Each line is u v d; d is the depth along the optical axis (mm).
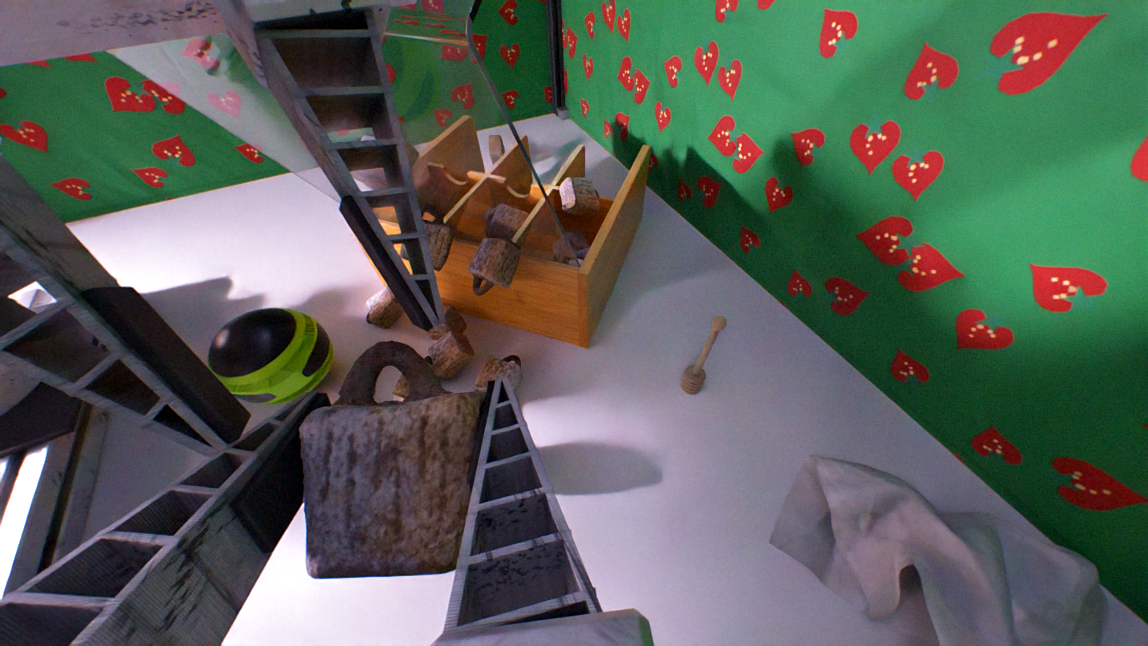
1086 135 220
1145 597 273
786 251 431
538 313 401
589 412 375
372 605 279
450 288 419
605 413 375
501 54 665
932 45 262
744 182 446
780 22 344
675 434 363
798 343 430
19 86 447
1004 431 311
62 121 480
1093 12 203
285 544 303
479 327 439
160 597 57
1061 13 211
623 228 442
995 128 250
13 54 71
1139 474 253
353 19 74
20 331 55
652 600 283
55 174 508
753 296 474
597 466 343
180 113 526
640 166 446
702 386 395
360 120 88
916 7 262
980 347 304
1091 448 268
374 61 76
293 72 79
